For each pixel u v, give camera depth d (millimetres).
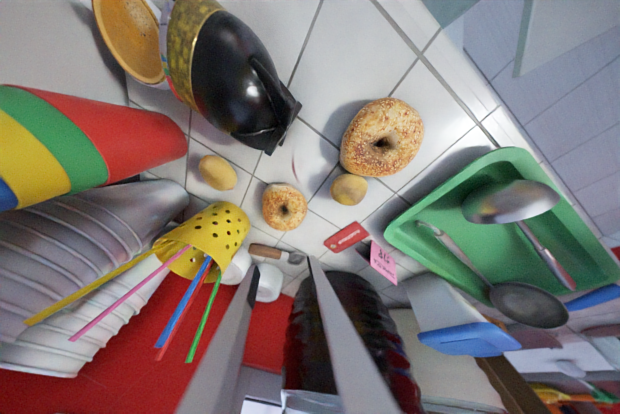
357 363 56
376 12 129
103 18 123
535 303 287
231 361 65
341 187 189
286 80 163
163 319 292
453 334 229
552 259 227
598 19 161
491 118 160
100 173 130
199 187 264
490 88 673
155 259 257
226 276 360
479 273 278
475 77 144
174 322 122
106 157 128
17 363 137
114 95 201
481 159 167
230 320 79
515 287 303
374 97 162
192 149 224
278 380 362
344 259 332
